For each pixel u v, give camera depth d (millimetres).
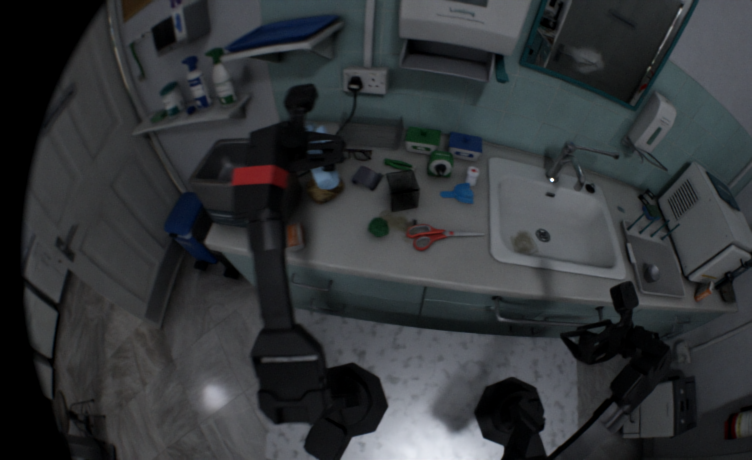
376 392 673
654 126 707
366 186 794
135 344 922
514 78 751
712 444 752
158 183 974
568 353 829
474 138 913
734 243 627
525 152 1011
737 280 922
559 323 793
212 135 902
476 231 781
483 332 1149
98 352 685
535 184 930
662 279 823
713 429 797
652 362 318
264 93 774
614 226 914
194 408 930
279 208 298
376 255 690
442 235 740
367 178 790
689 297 830
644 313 908
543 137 944
